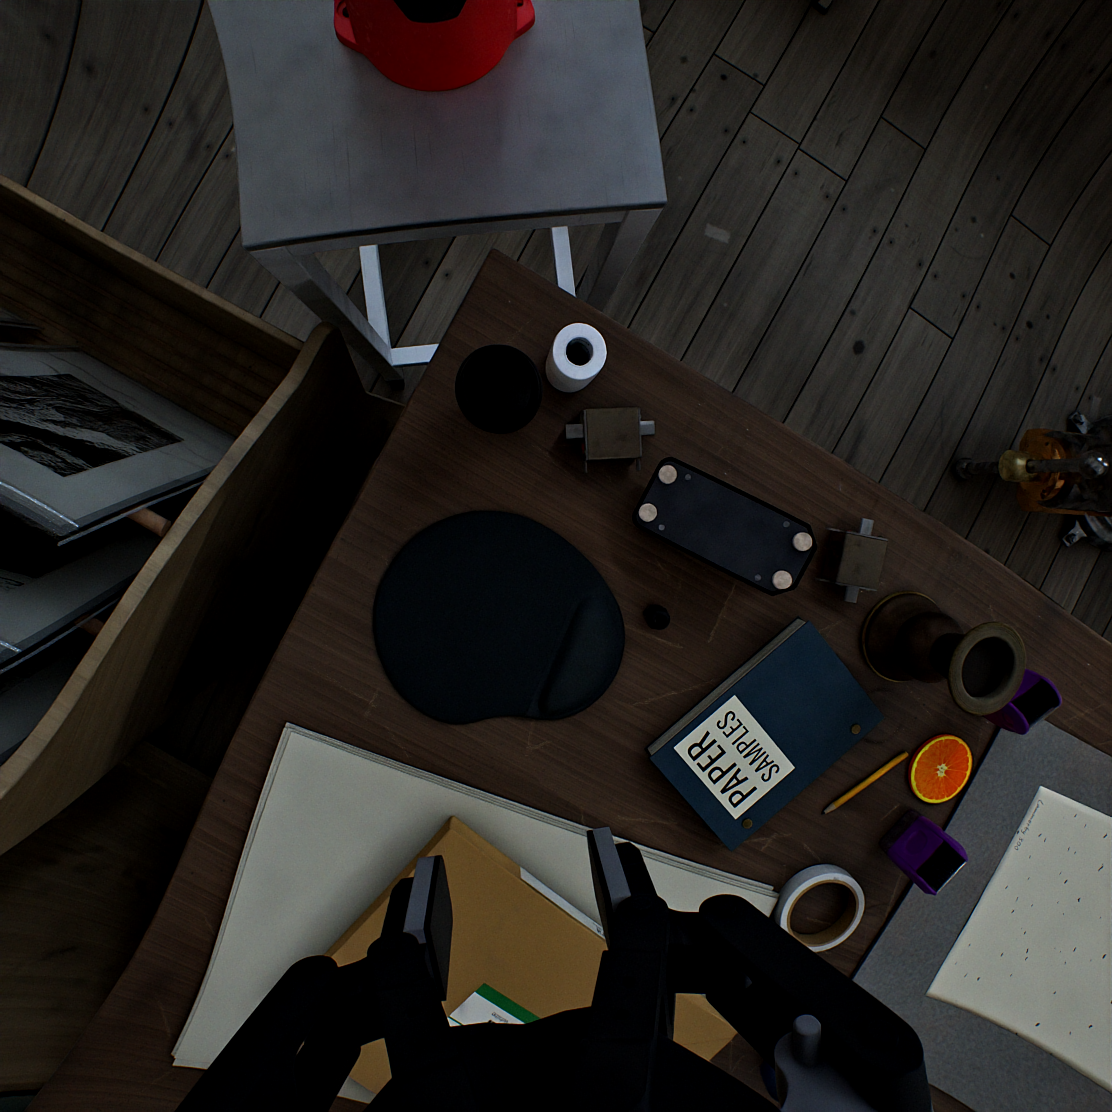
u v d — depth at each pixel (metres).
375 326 1.241
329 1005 0.135
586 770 0.646
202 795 1.261
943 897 0.703
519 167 0.605
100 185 1.335
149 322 0.868
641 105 0.611
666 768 0.629
